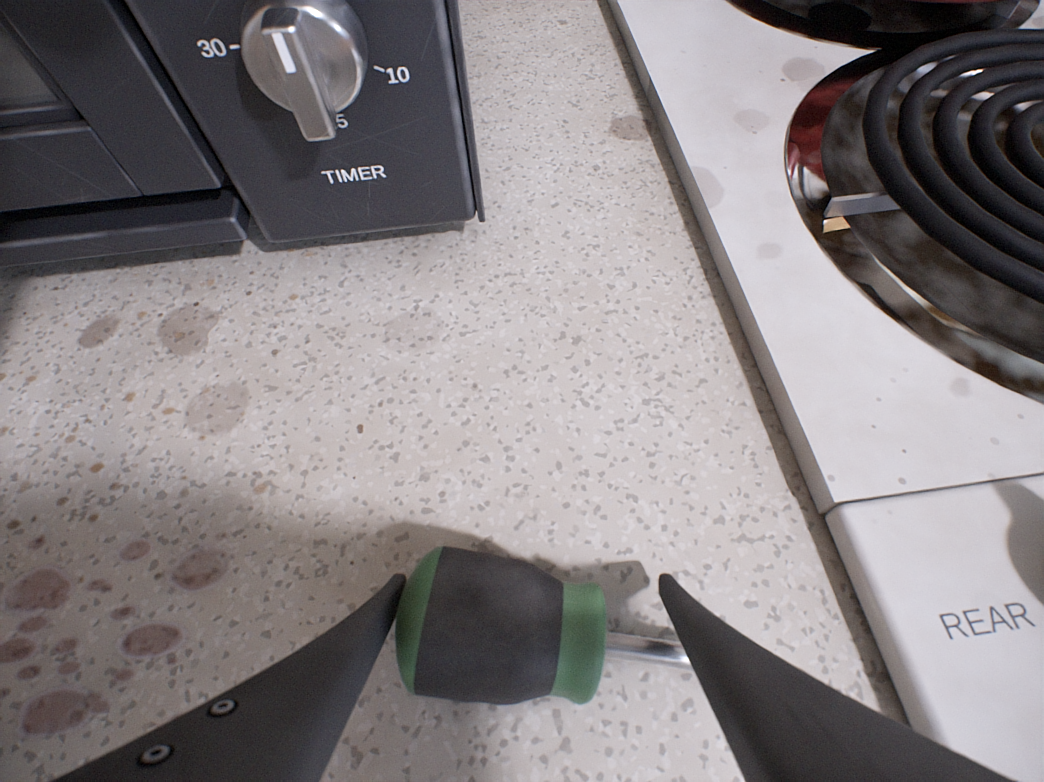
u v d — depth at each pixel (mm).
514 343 209
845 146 262
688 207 244
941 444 171
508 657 126
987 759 130
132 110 162
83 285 229
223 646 157
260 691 97
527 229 239
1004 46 250
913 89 236
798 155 239
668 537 170
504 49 313
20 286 230
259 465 185
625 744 143
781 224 221
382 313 218
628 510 174
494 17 332
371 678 152
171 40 150
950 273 240
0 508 180
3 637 160
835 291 202
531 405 195
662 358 204
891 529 158
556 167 260
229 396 200
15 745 146
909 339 191
